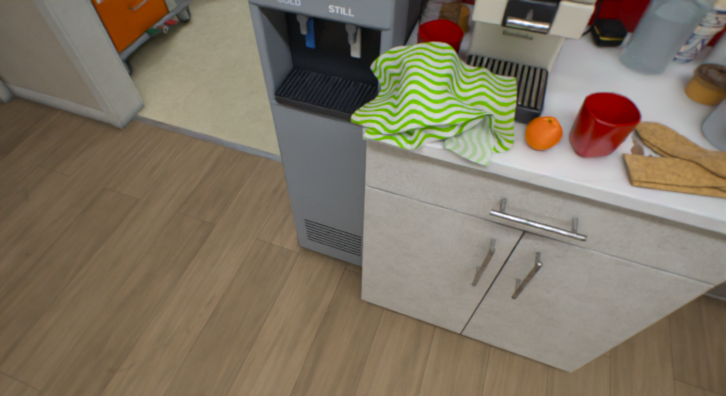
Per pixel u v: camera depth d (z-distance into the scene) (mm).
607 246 776
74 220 1709
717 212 623
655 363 1352
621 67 833
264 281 1538
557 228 732
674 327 1422
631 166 660
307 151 1124
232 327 1437
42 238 1659
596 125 627
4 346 1405
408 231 978
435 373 1340
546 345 1175
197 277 1551
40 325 1447
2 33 1790
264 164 1882
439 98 674
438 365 1355
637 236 729
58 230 1681
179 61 2349
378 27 763
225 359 1373
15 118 2080
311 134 1063
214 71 2292
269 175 1843
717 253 694
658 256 748
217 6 2699
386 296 1309
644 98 777
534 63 775
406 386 1318
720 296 1458
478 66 775
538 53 758
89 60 1754
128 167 1879
